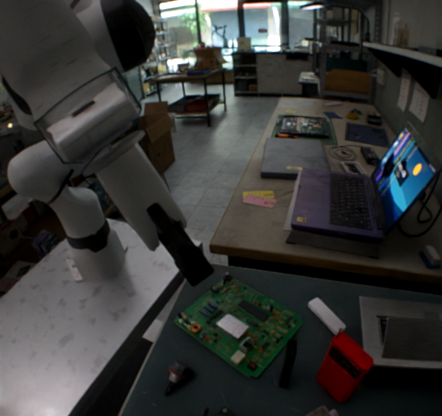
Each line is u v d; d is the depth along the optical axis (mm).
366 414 378
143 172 251
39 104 203
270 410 406
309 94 2634
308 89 2602
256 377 450
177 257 306
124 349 636
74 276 786
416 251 655
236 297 575
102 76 212
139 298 717
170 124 2741
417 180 542
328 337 490
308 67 4575
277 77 4880
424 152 540
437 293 662
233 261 805
